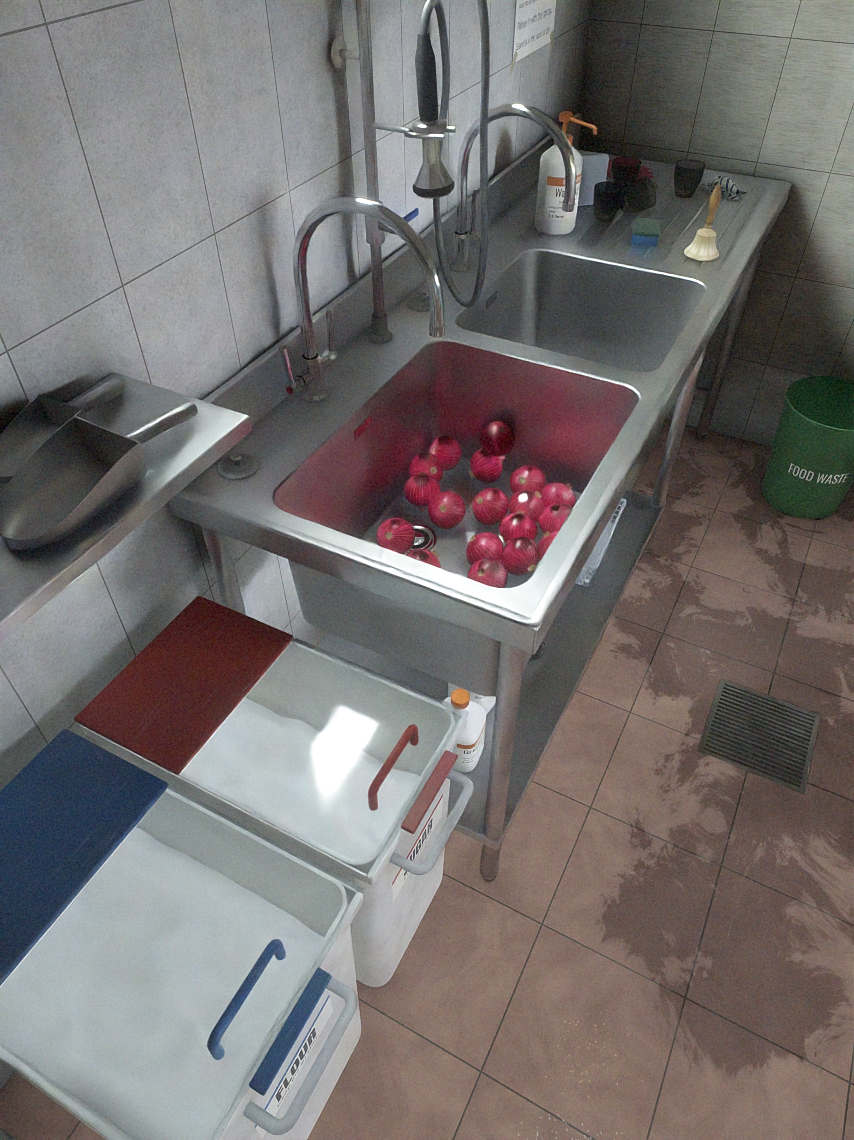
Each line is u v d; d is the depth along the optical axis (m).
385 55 1.468
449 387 1.726
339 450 1.453
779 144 2.250
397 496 1.729
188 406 1.012
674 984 1.577
